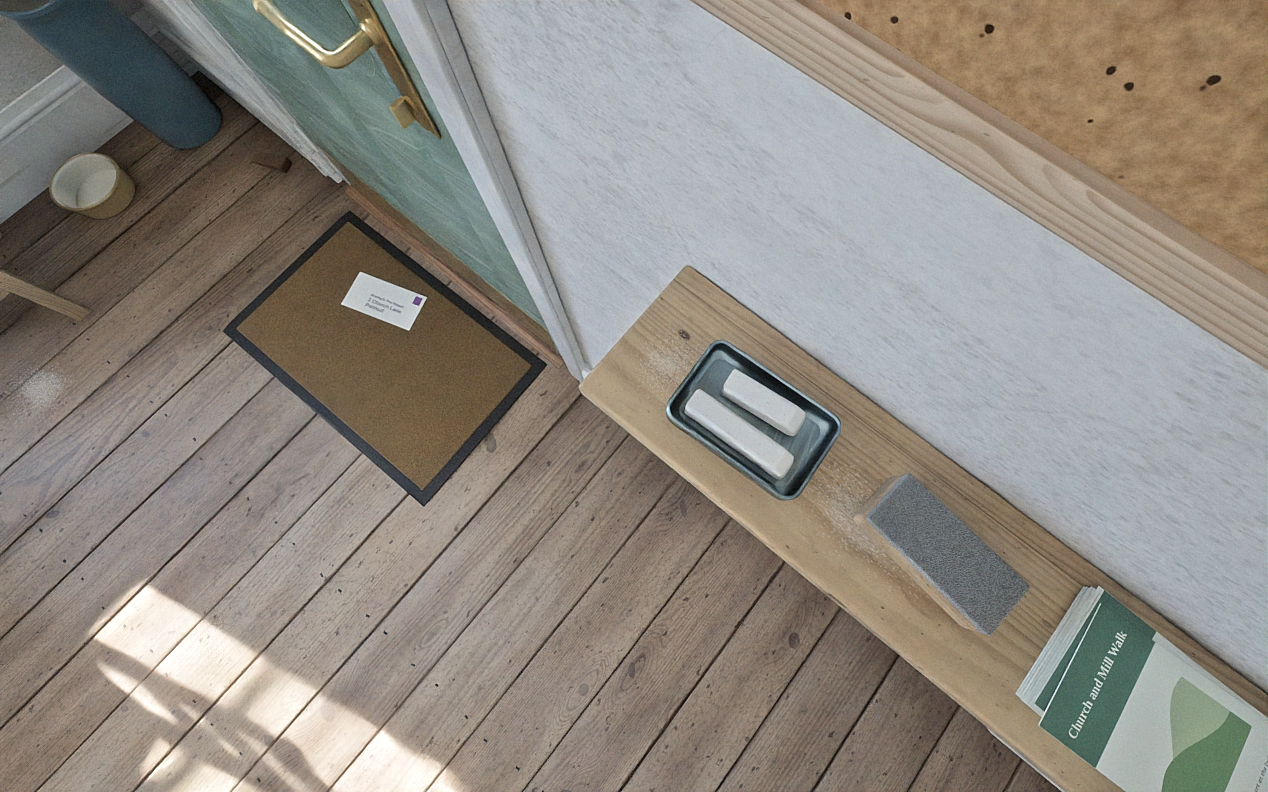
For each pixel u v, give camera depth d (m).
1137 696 0.368
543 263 0.782
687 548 1.367
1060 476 0.350
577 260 0.684
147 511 1.382
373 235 1.586
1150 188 0.172
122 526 1.372
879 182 0.259
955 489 0.422
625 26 0.292
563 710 1.270
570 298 0.872
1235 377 0.216
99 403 1.453
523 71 0.403
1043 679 0.375
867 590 0.402
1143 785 0.354
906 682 1.290
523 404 1.461
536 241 0.724
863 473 0.425
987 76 0.178
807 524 0.414
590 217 0.541
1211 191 0.162
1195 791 0.353
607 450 1.430
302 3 0.624
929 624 0.396
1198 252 0.171
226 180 1.635
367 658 1.296
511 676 1.289
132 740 1.248
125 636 1.305
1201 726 0.363
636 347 0.450
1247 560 0.294
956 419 0.380
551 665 1.295
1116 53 0.151
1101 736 0.361
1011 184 0.194
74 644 1.300
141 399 1.457
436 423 1.437
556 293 0.887
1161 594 0.380
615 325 0.814
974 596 0.367
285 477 1.406
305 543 1.363
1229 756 0.359
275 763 1.238
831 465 0.426
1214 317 0.182
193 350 1.494
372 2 0.492
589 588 1.348
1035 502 0.396
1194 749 0.360
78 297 1.533
